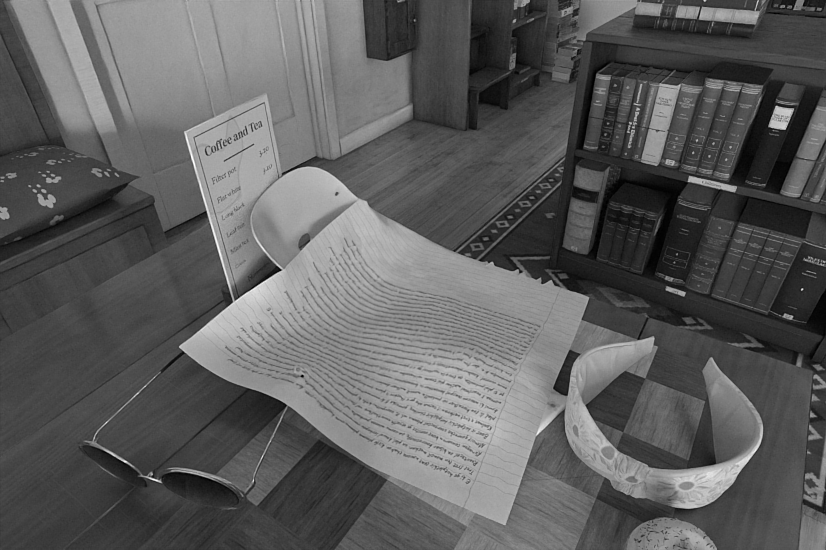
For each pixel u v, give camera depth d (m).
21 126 1.520
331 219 0.618
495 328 0.531
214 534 0.384
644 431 0.443
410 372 0.486
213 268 0.650
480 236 2.053
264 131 0.525
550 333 0.536
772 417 0.452
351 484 0.412
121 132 1.873
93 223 1.336
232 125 0.485
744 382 0.483
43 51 1.541
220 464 0.431
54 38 1.552
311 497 0.405
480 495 0.400
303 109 2.515
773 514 0.384
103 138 1.740
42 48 1.537
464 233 2.083
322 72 2.409
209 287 0.620
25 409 0.482
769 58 1.212
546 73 3.701
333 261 0.581
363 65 2.630
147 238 1.480
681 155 1.453
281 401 0.481
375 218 0.631
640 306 1.698
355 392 0.475
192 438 0.453
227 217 0.508
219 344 0.486
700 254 1.553
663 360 0.506
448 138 2.838
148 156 1.996
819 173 1.272
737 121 1.320
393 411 0.461
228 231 0.514
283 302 0.525
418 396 0.466
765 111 1.454
